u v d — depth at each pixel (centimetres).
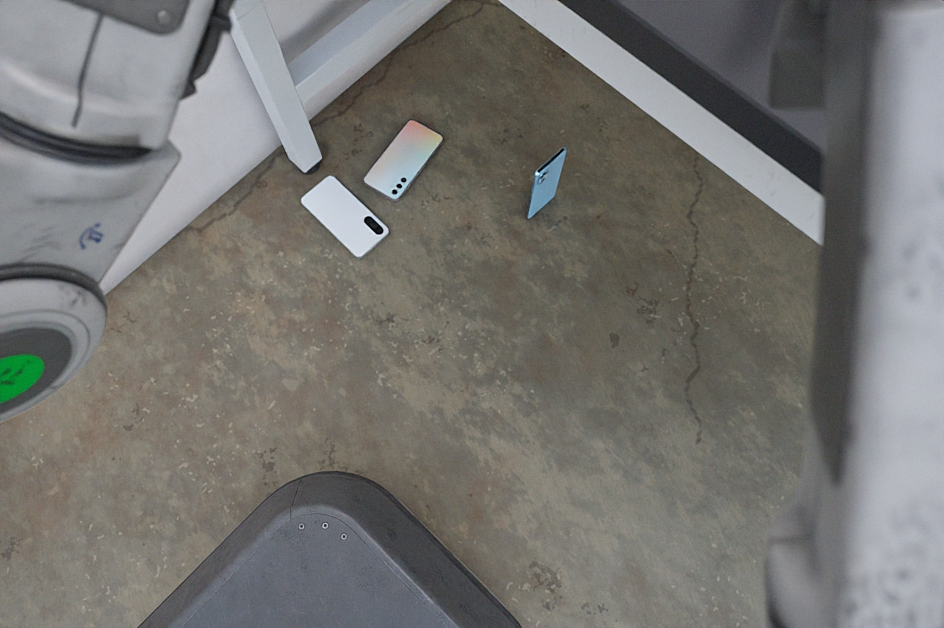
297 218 118.7
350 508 78.5
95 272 26.9
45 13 19.0
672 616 97.7
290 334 111.6
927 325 10.7
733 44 31.9
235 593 74.3
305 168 118.5
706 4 32.7
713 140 36.1
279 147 123.5
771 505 102.9
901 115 10.0
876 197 10.6
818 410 15.0
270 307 113.1
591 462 104.9
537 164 122.6
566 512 102.4
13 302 23.5
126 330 111.7
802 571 14.6
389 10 106.3
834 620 12.9
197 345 110.9
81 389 108.3
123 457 104.8
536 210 118.1
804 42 17.9
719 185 121.3
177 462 104.6
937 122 9.8
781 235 118.1
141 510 102.2
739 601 98.4
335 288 114.3
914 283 10.6
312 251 116.6
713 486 103.8
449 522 101.8
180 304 113.2
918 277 10.5
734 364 110.3
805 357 110.7
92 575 99.1
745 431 106.6
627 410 107.7
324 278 114.9
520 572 99.5
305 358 110.2
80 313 26.3
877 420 11.4
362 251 115.8
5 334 23.8
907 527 11.7
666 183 121.4
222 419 106.8
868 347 11.3
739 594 98.7
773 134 31.3
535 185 107.1
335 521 76.9
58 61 20.1
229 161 115.5
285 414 107.2
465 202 119.9
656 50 33.0
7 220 22.0
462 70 129.4
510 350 110.9
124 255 110.8
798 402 108.2
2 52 19.3
